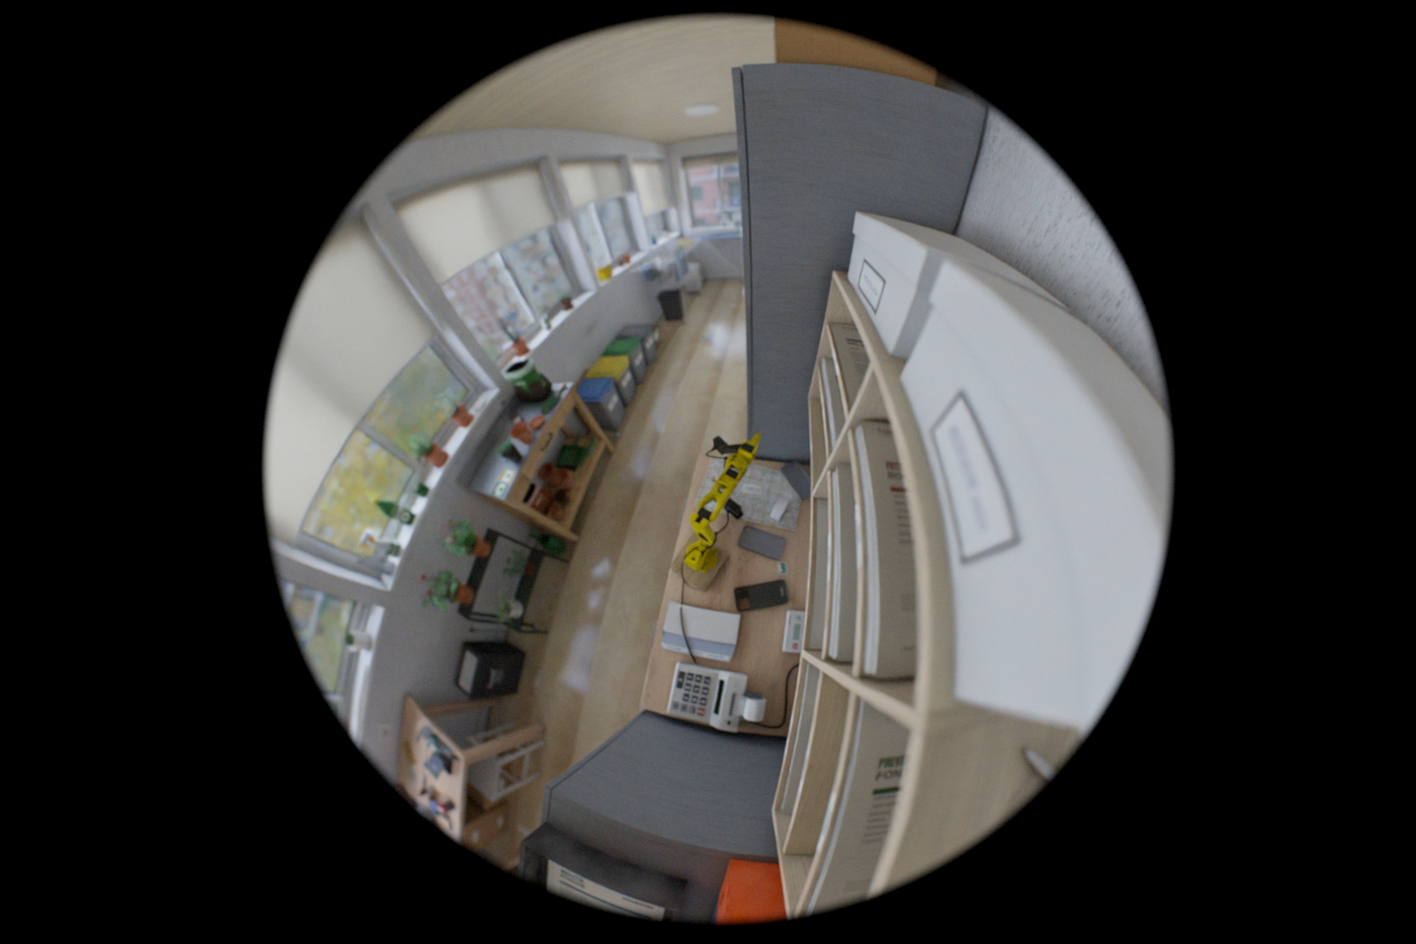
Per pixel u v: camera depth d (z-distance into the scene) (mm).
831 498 405
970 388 119
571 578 1655
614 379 2188
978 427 112
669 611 747
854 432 329
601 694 1225
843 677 202
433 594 842
